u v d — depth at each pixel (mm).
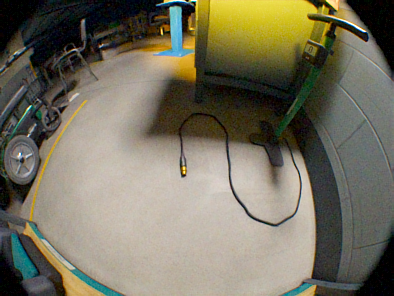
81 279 137
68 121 614
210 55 440
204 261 282
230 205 377
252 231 327
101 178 411
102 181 405
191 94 696
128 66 1089
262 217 349
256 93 753
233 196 393
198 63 449
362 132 123
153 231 329
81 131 550
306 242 267
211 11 255
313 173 390
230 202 383
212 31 337
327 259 144
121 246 289
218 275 253
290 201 370
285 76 435
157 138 516
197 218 356
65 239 246
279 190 397
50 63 2417
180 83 775
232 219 352
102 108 653
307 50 157
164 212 363
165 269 263
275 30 257
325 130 321
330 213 237
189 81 793
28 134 309
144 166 447
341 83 176
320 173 344
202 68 469
